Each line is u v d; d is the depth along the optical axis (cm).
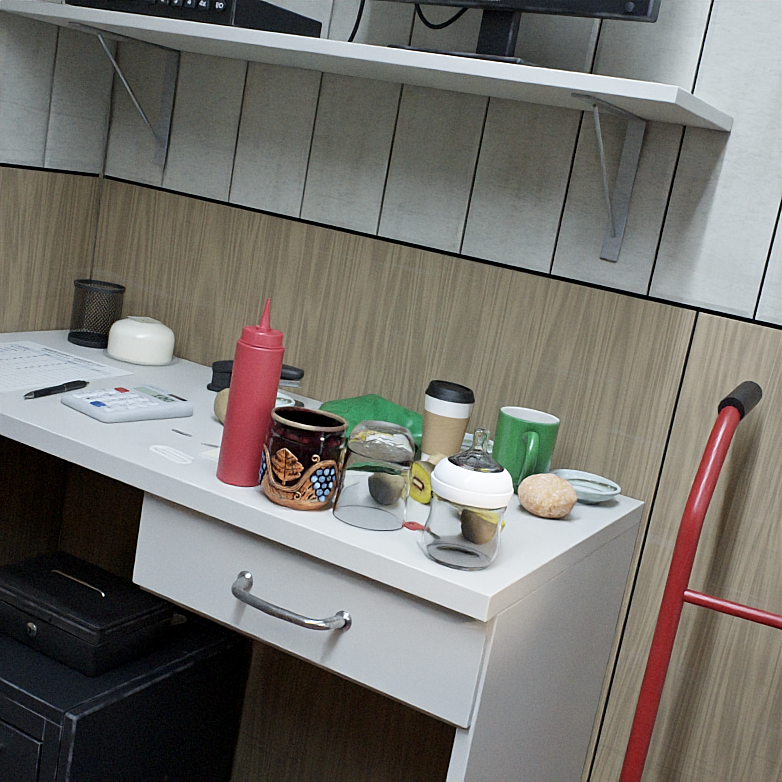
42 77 172.6
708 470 125.0
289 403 158.1
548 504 130.1
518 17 138.0
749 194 138.0
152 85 181.8
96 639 154.9
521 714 122.8
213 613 123.3
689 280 142.6
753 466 140.8
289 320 173.0
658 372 145.6
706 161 140.2
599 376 149.5
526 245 152.9
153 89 181.8
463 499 107.0
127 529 193.6
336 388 170.0
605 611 144.1
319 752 178.0
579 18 146.4
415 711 168.5
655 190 143.6
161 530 125.9
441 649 109.7
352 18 162.7
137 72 183.1
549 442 139.2
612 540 138.2
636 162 143.8
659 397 145.8
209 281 179.9
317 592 116.3
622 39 143.9
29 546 195.8
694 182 141.1
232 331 178.6
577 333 150.5
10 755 152.3
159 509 125.8
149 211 184.6
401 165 161.1
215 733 177.4
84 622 155.9
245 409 120.6
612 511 140.3
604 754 154.3
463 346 158.9
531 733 128.2
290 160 170.3
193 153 179.1
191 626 178.8
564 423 152.6
